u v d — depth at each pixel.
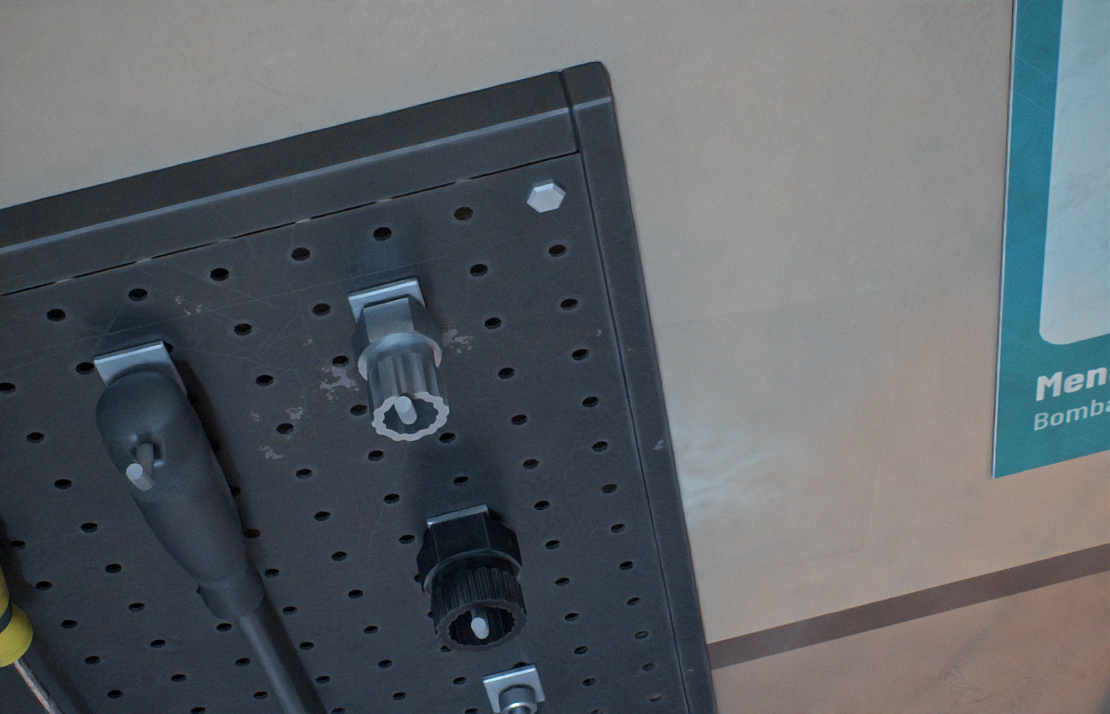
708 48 0.550
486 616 0.646
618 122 0.565
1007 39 0.570
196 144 0.540
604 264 0.584
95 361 0.569
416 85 0.540
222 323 0.571
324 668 0.720
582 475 0.661
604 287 0.591
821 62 0.563
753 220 0.608
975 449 0.727
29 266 0.539
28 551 0.634
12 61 0.507
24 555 0.635
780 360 0.664
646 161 0.579
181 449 0.567
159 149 0.539
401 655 0.724
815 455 0.710
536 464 0.653
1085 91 0.590
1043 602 0.822
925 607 0.806
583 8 0.531
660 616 0.738
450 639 0.649
